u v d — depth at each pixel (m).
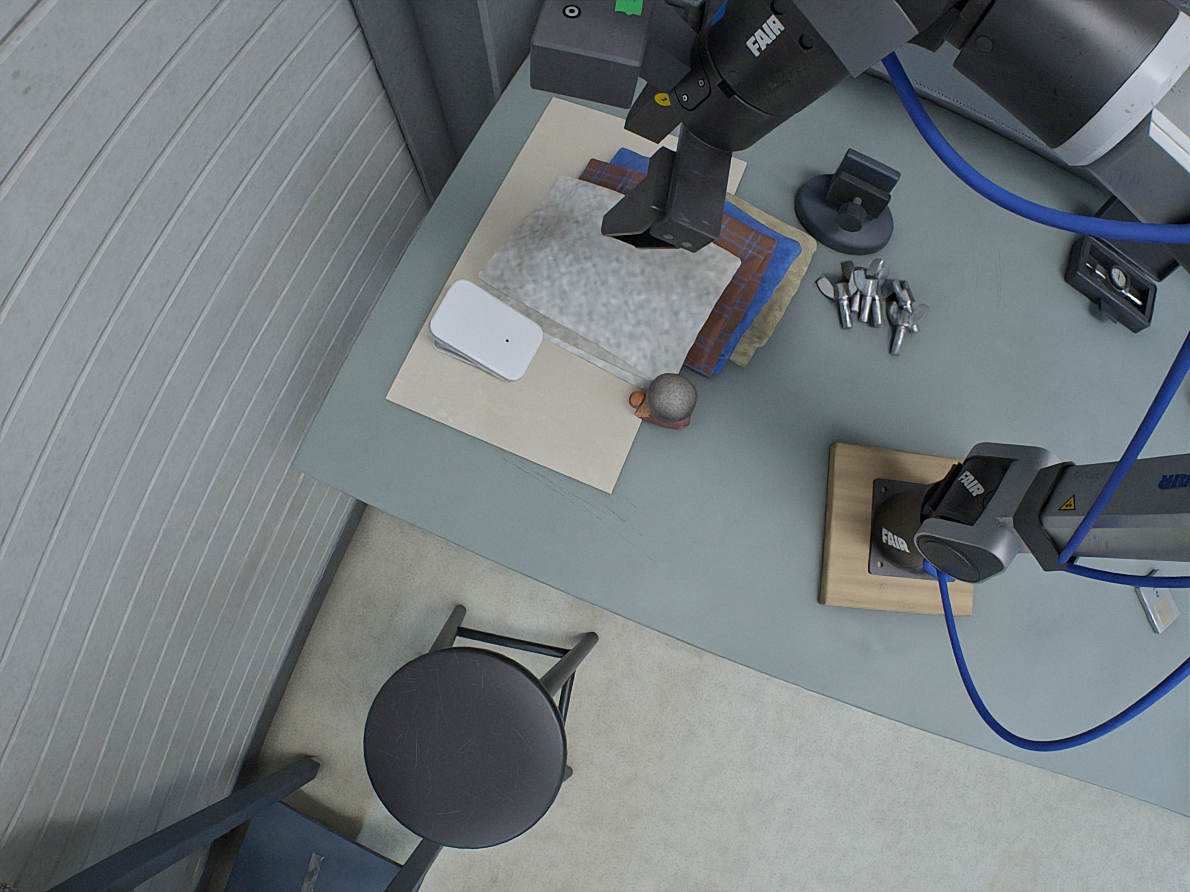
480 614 1.380
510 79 0.781
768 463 0.601
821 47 0.201
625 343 0.611
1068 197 0.689
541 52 0.241
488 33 0.676
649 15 0.243
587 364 0.622
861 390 0.620
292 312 0.889
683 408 0.543
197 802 1.063
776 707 1.332
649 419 0.598
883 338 0.635
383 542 1.416
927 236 0.667
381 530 1.423
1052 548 0.349
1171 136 0.149
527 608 1.384
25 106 0.387
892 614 0.566
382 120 0.897
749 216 0.626
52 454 0.544
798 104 0.250
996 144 0.705
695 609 0.567
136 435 0.666
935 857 1.234
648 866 1.243
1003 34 0.160
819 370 0.625
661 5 0.252
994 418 0.614
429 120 0.986
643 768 1.299
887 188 0.605
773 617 0.565
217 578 0.936
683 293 0.590
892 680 0.550
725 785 1.289
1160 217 0.168
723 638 0.561
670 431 0.608
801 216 0.660
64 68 0.403
